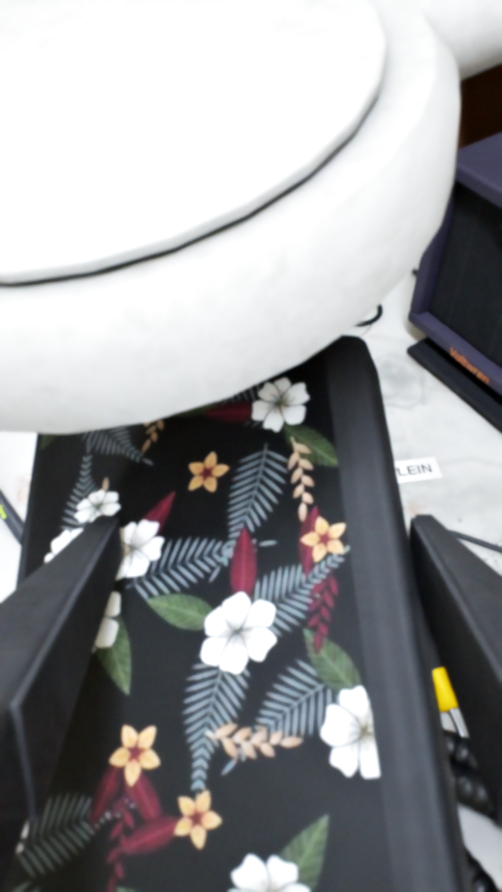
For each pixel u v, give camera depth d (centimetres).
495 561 47.2
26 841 13.2
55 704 10.3
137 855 12.3
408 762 11.4
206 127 10.2
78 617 11.5
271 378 16.5
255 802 12.0
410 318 59.0
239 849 11.7
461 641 10.9
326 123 10.1
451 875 10.5
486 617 10.5
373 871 10.9
